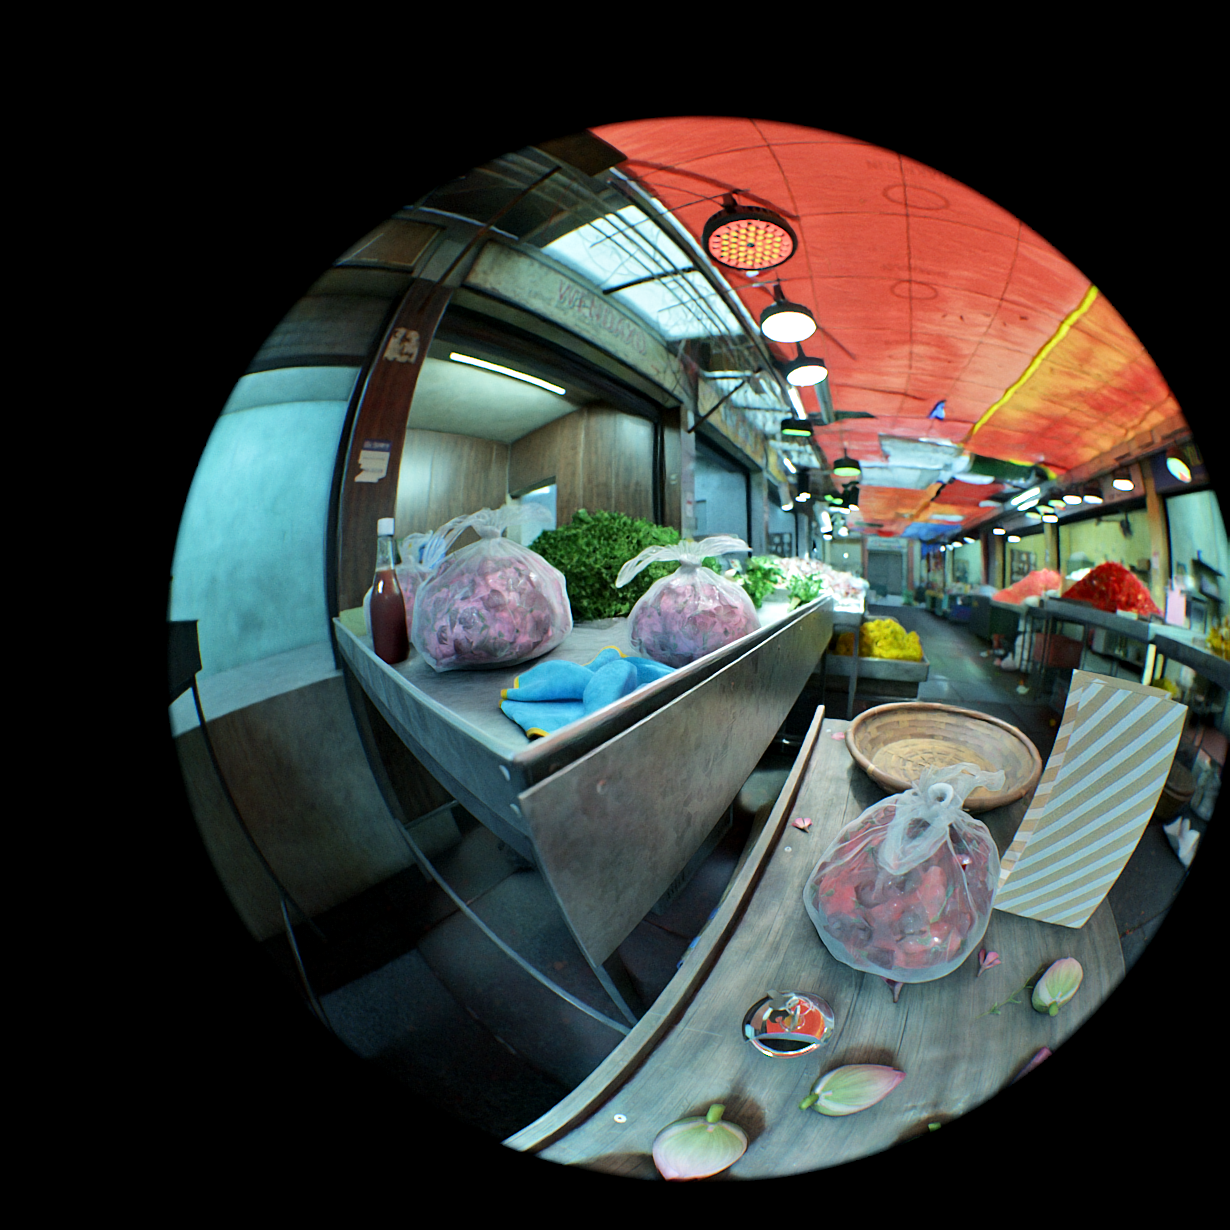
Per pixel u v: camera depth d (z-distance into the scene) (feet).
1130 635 2.679
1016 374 3.488
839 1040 0.359
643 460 8.470
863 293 3.171
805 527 24.742
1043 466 7.504
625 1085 0.256
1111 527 9.112
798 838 1.192
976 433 7.495
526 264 2.390
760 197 1.330
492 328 3.139
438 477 8.415
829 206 1.256
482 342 3.111
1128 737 0.348
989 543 21.425
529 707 0.958
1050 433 5.088
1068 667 6.861
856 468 8.721
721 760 0.984
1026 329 1.928
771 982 0.589
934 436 8.885
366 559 2.344
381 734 2.622
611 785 0.536
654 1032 0.393
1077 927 0.285
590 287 3.874
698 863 3.489
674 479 8.216
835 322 4.403
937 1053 0.197
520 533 12.184
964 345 3.529
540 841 0.392
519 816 0.458
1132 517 6.557
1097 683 0.456
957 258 1.279
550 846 0.408
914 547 42.334
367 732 2.445
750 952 0.701
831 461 14.474
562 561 2.513
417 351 1.934
